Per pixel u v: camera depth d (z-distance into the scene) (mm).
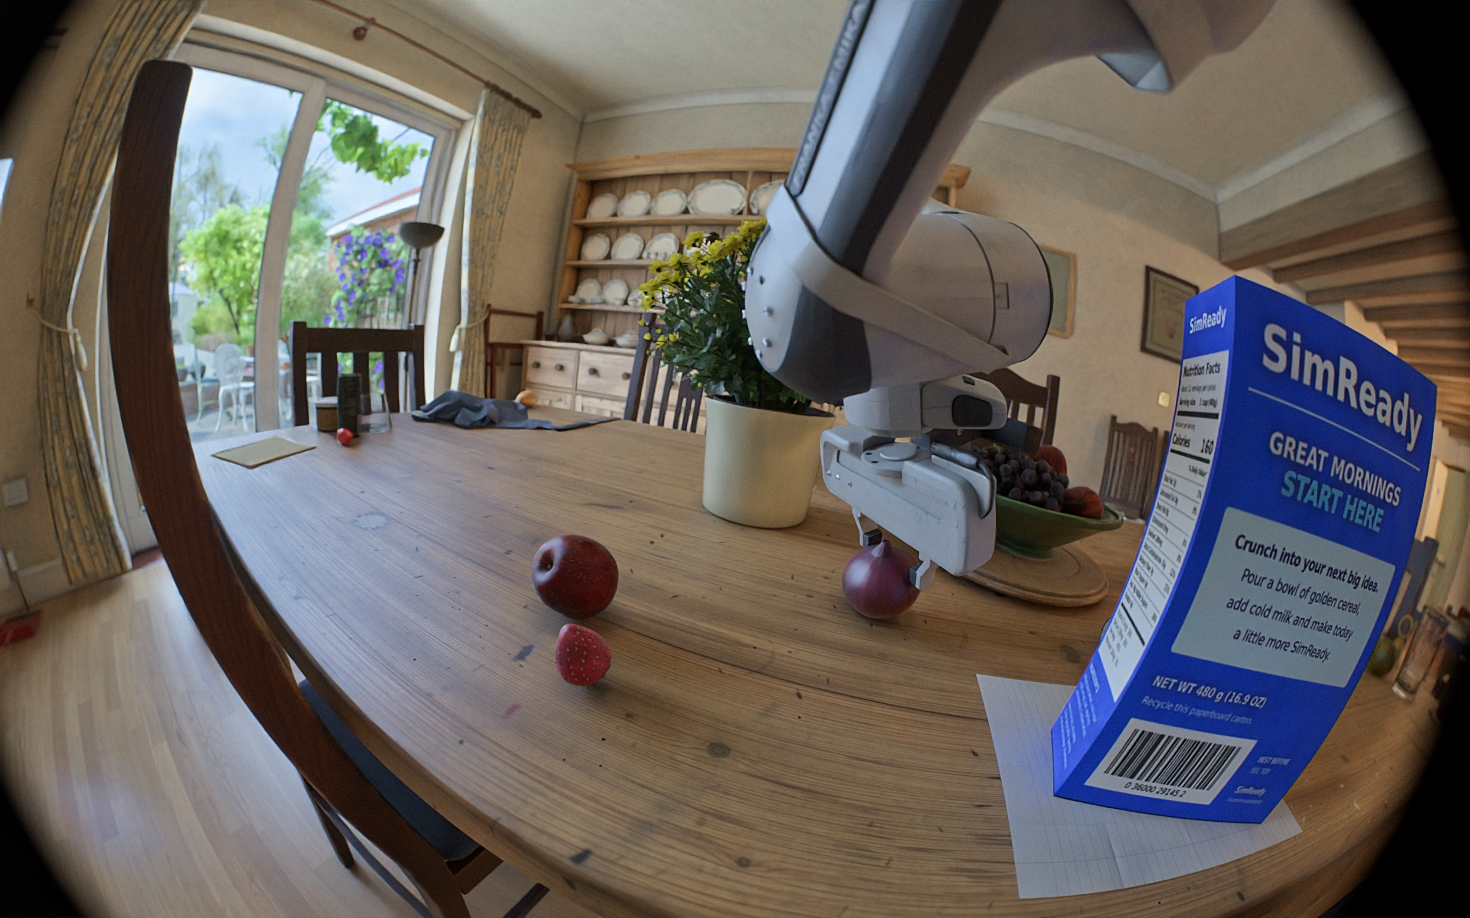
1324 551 68
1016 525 469
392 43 1303
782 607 394
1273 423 94
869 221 133
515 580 370
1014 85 1624
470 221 2222
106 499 577
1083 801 150
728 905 124
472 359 2563
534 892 421
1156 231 1715
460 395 1034
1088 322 2054
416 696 209
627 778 192
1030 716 240
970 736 229
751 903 125
